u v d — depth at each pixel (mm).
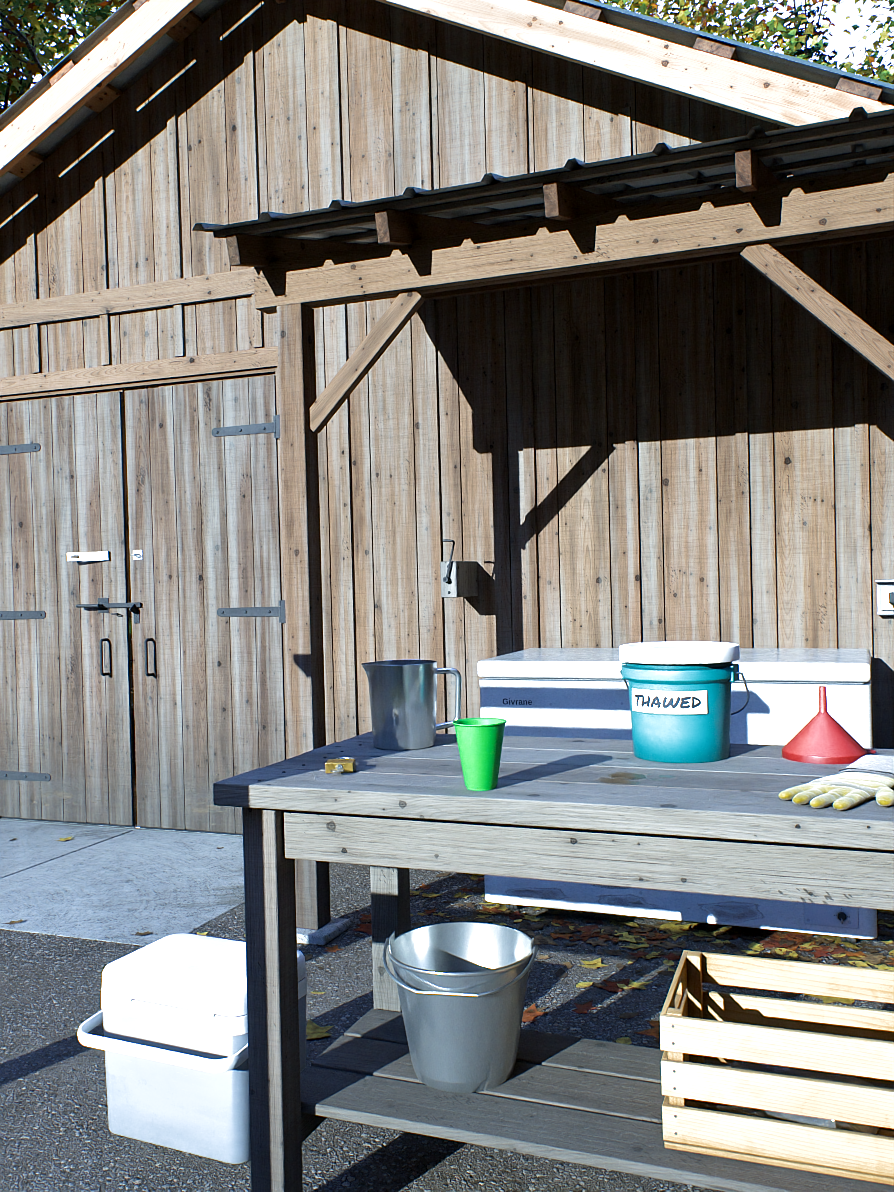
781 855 1484
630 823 1514
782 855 1483
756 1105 1602
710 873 1520
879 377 3733
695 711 1828
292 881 1808
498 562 4263
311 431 3376
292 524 3358
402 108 4370
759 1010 1879
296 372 3340
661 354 4007
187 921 3580
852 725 3132
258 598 4675
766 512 3881
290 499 3359
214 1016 2089
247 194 4647
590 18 3777
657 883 1548
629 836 1561
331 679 4552
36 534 5118
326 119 4498
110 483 4953
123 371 4890
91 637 5013
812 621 3832
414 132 4353
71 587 5049
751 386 3890
